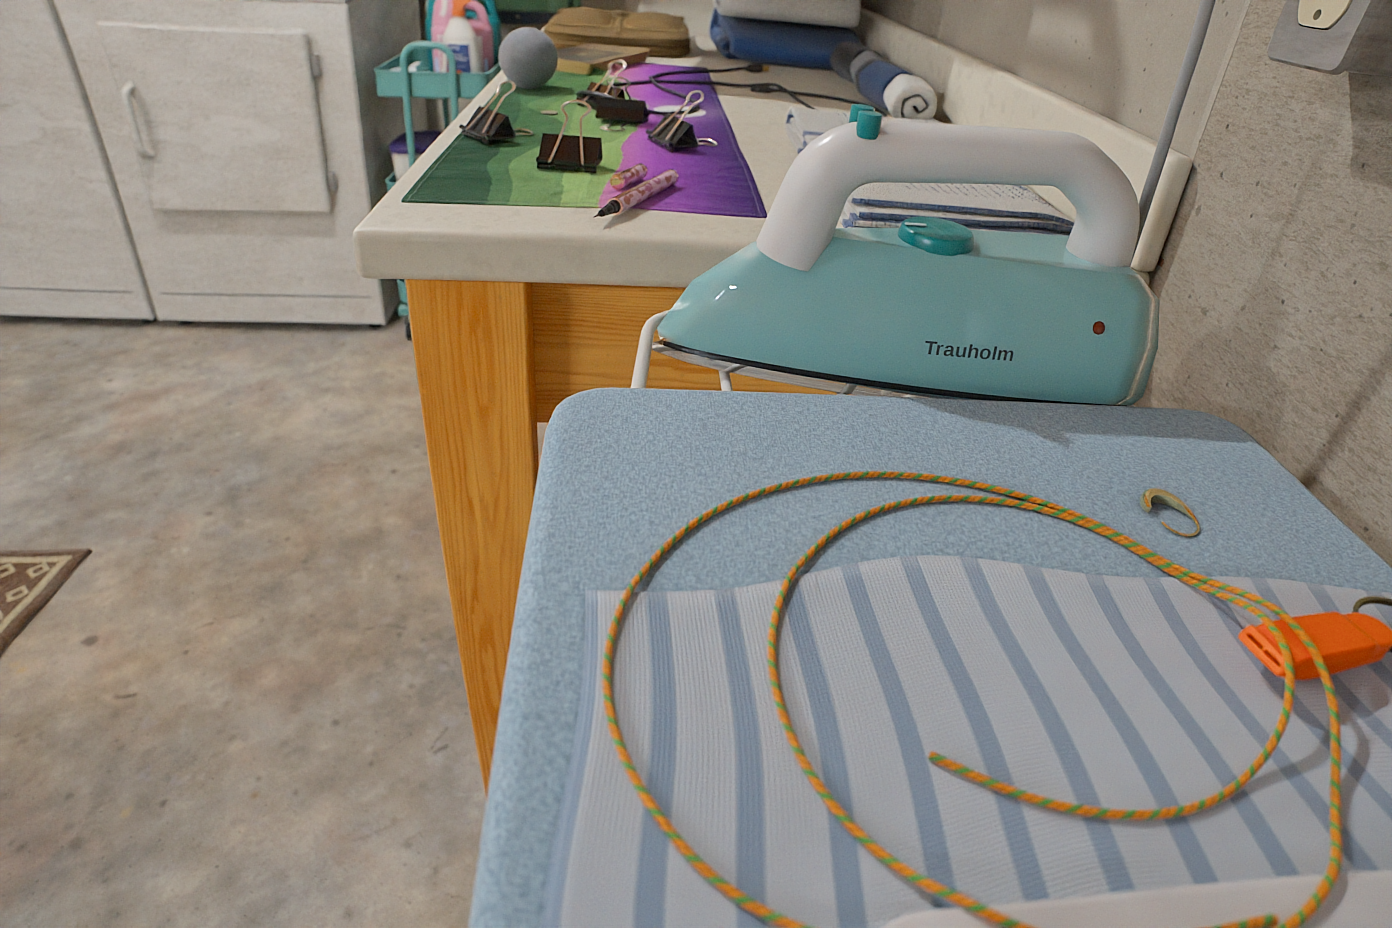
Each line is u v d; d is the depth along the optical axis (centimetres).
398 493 171.0
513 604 76.3
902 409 39.2
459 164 67.0
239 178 196.5
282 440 182.7
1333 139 43.7
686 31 133.4
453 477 67.5
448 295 58.4
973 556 30.5
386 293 227.4
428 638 138.9
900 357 42.6
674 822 20.4
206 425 184.8
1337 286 43.5
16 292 211.1
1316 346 44.9
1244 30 50.5
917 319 41.7
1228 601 28.0
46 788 107.5
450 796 114.3
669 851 19.7
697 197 63.7
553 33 123.2
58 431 177.3
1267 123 48.6
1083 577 29.8
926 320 41.7
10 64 180.3
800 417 37.8
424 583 149.8
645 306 64.5
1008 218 61.8
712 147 77.7
